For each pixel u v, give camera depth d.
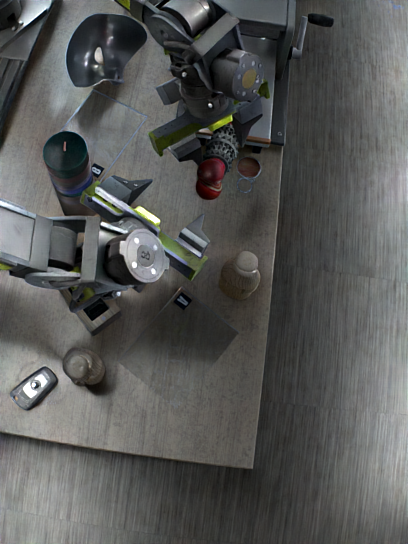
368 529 1.713
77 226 0.667
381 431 1.807
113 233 0.681
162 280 0.970
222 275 0.915
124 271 0.643
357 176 2.061
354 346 1.883
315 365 1.857
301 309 1.907
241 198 1.020
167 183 1.020
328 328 1.894
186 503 1.709
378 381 1.854
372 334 1.898
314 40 2.229
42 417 0.893
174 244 0.768
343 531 1.708
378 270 1.963
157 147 0.790
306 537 1.698
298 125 2.104
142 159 1.030
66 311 0.944
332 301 1.921
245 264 0.877
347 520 1.719
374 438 1.800
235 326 0.956
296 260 1.953
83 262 0.626
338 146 2.091
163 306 0.957
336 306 1.917
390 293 1.943
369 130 2.122
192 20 0.654
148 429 0.900
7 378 0.907
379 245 1.990
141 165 1.026
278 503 1.725
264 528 1.700
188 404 0.915
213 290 0.970
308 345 1.874
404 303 1.936
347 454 1.781
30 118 1.041
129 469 1.728
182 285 0.969
